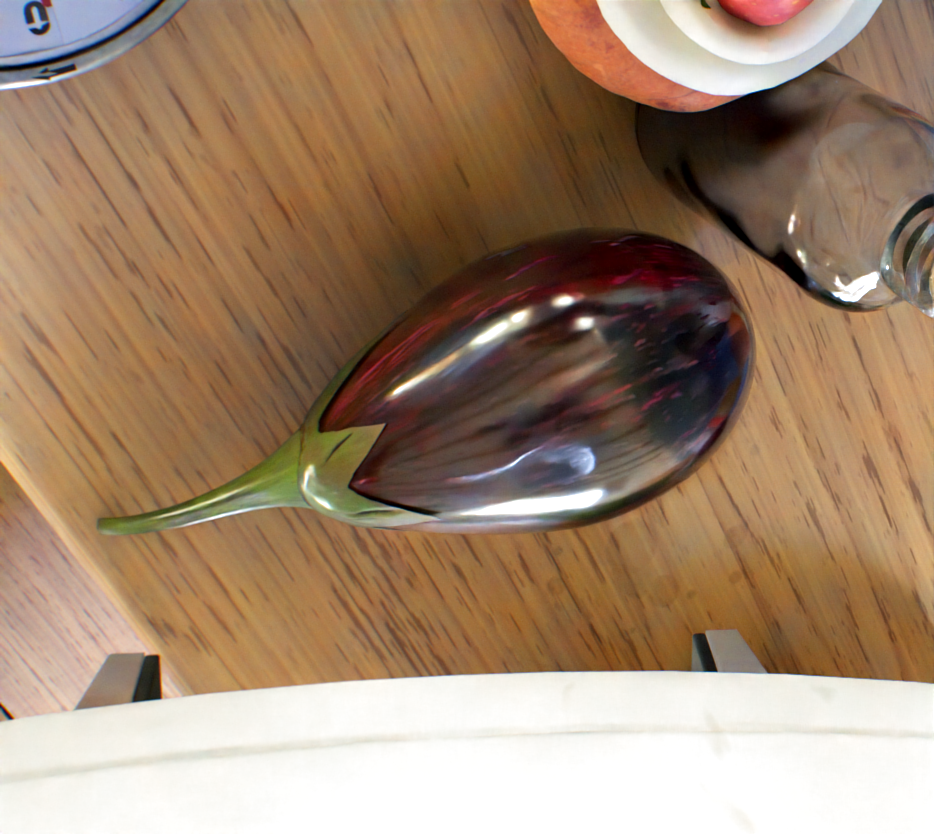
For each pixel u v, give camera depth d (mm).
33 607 1352
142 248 359
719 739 90
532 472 362
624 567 454
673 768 87
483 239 397
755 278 439
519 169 395
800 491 474
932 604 517
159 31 344
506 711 90
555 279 363
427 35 371
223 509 373
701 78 336
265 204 368
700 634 292
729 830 85
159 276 363
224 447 385
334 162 372
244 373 381
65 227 350
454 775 85
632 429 363
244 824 82
